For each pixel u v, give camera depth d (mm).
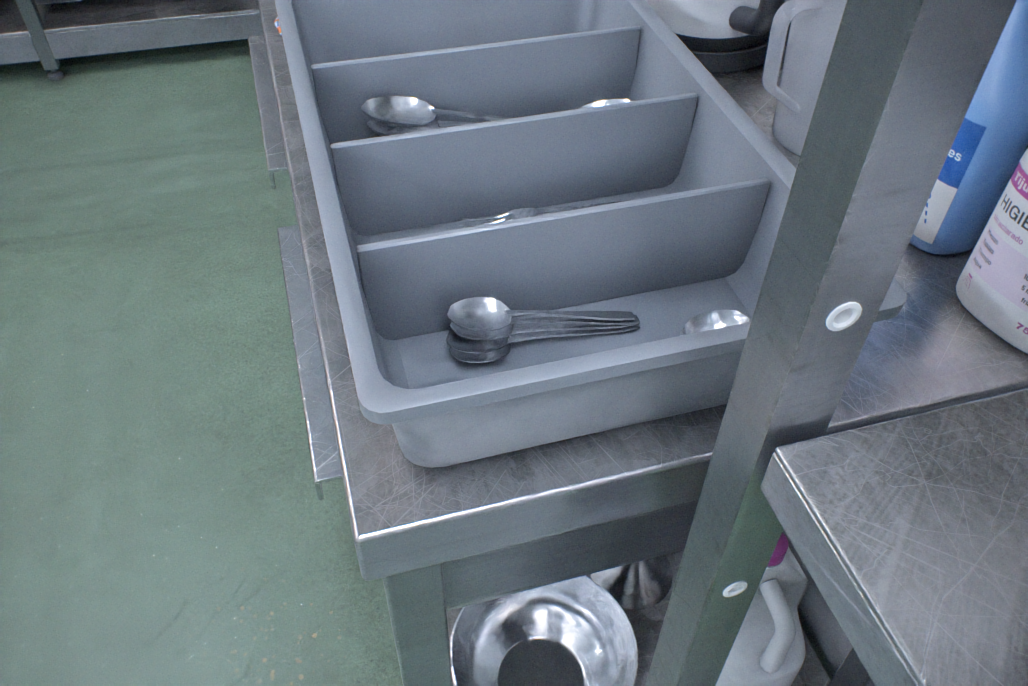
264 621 1405
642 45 766
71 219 2140
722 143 657
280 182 2265
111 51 2599
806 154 285
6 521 1531
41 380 1766
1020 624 298
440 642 636
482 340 582
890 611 300
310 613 1416
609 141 683
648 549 714
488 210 697
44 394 1739
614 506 545
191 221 2143
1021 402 369
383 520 500
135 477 1600
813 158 282
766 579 1013
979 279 611
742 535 410
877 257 290
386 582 555
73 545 1499
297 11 785
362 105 701
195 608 1419
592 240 586
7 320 1887
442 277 571
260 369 1796
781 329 323
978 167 616
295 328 711
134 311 1913
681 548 729
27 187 2230
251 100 2554
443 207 682
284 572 1467
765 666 1051
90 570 1466
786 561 1021
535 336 590
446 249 555
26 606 1419
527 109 782
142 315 1904
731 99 658
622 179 714
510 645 1202
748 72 882
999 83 582
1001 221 583
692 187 708
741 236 625
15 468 1611
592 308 626
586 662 1183
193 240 2090
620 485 530
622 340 603
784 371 327
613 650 1163
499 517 516
